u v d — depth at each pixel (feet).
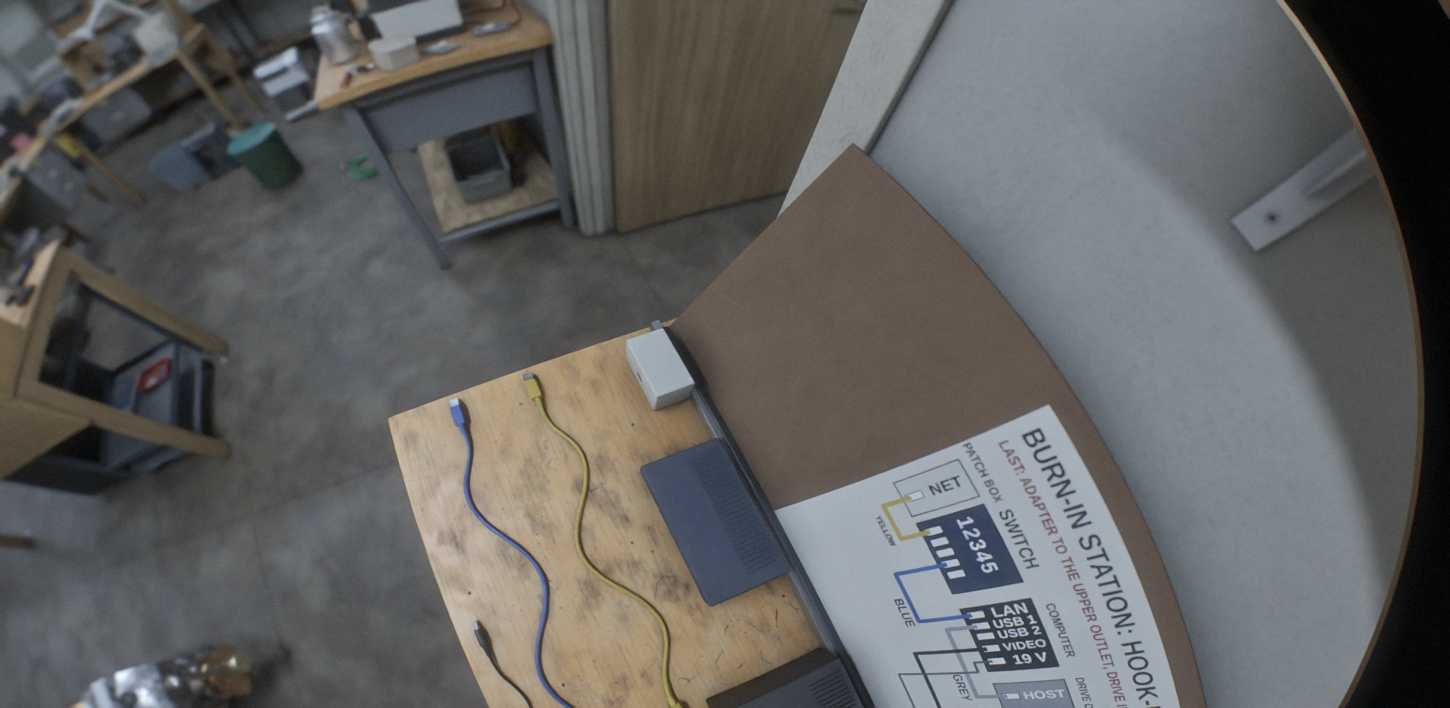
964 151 0.825
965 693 0.966
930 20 0.658
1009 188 0.768
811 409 1.342
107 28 3.955
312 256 5.713
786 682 1.212
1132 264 0.576
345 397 4.807
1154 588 0.589
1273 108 0.206
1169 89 0.350
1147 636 0.585
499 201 5.205
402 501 4.339
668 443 1.701
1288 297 0.305
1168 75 0.337
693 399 1.717
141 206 6.756
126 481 4.344
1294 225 0.254
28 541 3.846
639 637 1.425
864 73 0.915
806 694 1.181
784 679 1.239
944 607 1.032
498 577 1.508
